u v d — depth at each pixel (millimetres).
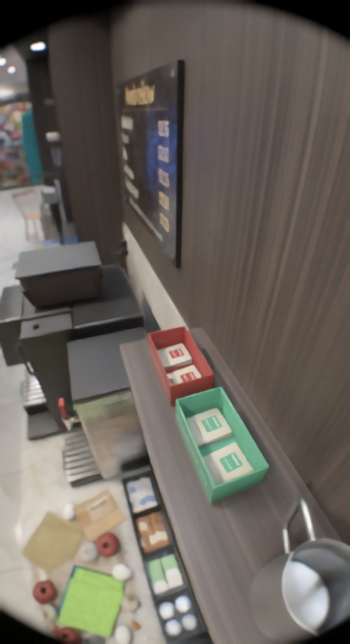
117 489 946
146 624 652
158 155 634
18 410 2214
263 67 278
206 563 301
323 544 232
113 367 759
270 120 294
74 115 1025
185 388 454
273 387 406
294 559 298
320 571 280
